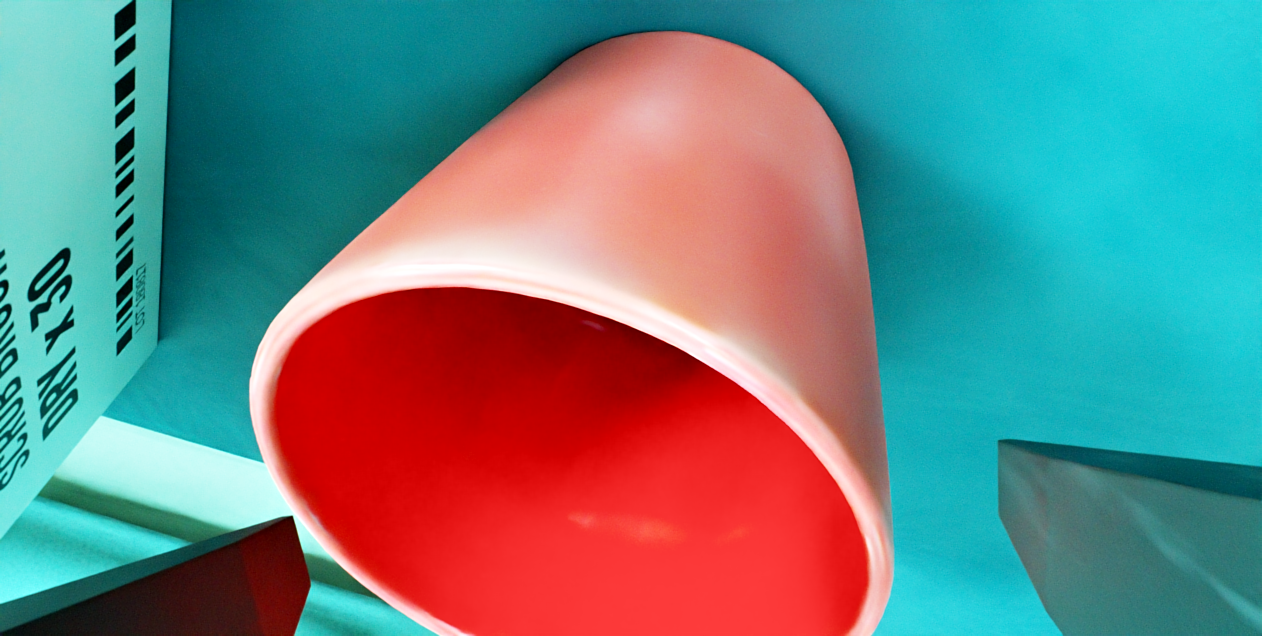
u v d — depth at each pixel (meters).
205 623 0.103
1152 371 0.232
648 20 0.207
